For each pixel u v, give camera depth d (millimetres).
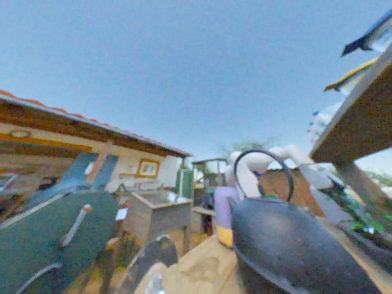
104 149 2517
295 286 133
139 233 979
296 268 136
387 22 233
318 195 610
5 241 639
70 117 1992
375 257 310
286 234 152
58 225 734
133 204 1238
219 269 219
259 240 160
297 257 140
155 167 5263
